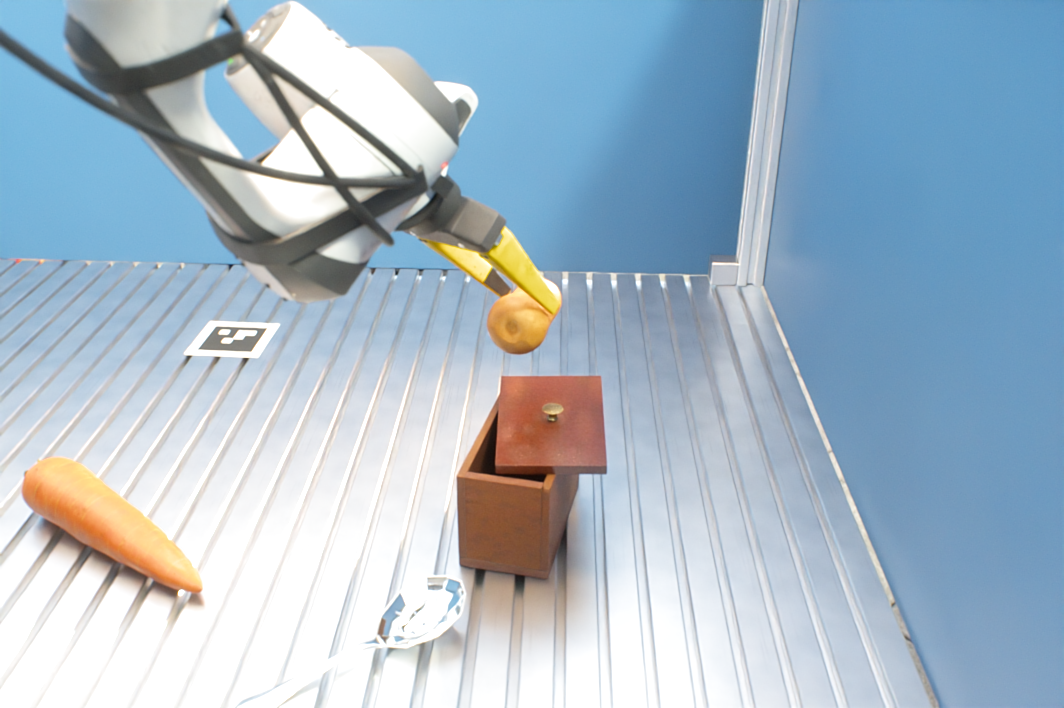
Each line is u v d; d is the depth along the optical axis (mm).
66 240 1581
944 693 789
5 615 899
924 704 802
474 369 1315
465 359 1314
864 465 1008
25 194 1548
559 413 979
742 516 1019
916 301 873
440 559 973
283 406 1205
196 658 847
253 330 1382
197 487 1055
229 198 610
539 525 904
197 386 1255
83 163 1522
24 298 1483
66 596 904
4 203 1556
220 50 541
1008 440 689
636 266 1567
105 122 1492
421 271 2343
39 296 1474
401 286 1520
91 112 1486
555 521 935
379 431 1156
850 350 1066
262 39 690
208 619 880
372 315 1429
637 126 1466
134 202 1548
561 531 978
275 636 862
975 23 762
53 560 948
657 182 1504
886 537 936
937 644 806
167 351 1325
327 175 615
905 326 899
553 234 1547
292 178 598
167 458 1102
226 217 621
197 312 1432
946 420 799
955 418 781
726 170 1492
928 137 854
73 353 1323
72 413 1184
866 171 1026
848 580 938
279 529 993
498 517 910
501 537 920
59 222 1567
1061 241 623
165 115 555
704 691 814
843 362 1091
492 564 936
